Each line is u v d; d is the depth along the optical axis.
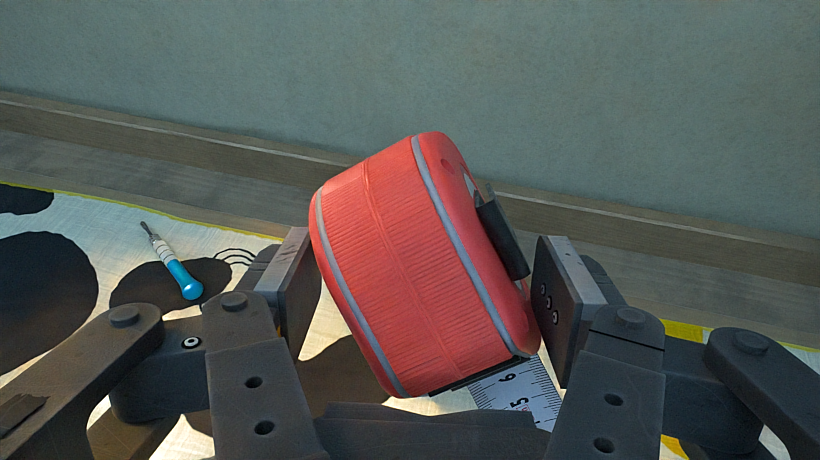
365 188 0.122
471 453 0.068
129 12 0.655
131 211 0.629
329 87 0.666
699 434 0.093
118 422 0.097
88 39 0.705
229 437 0.063
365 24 0.588
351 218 0.120
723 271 0.665
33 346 0.509
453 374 0.119
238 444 0.062
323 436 0.071
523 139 0.653
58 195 0.643
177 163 0.777
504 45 0.567
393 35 0.590
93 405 0.080
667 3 0.497
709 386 0.089
